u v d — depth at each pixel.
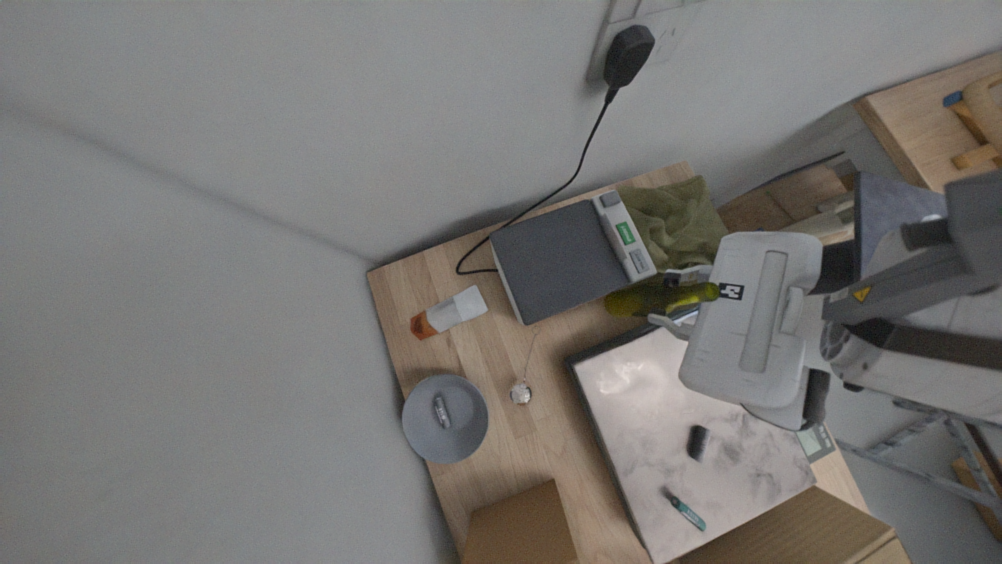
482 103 0.216
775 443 0.285
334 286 0.318
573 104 0.258
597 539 0.321
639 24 0.185
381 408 0.317
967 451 1.001
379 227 0.353
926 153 0.486
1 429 0.081
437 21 0.145
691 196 0.403
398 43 0.148
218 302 0.172
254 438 0.162
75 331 0.105
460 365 0.361
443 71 0.176
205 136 0.154
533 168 0.357
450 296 0.377
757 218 1.133
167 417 0.125
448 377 0.329
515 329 0.370
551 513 0.277
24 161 0.107
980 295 0.103
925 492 1.118
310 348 0.241
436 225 0.418
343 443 0.235
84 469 0.095
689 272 0.245
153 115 0.132
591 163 0.404
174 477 0.119
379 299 0.376
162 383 0.128
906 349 0.114
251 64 0.130
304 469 0.187
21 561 0.076
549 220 0.255
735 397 0.162
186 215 0.170
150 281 0.138
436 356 0.363
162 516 0.110
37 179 0.109
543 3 0.155
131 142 0.140
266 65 0.133
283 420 0.187
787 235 0.195
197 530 0.119
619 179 0.519
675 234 0.361
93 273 0.117
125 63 0.110
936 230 0.088
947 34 0.394
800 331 1.256
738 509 0.273
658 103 0.306
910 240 0.093
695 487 0.277
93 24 0.096
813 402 0.144
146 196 0.150
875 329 0.125
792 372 0.150
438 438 0.326
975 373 0.103
